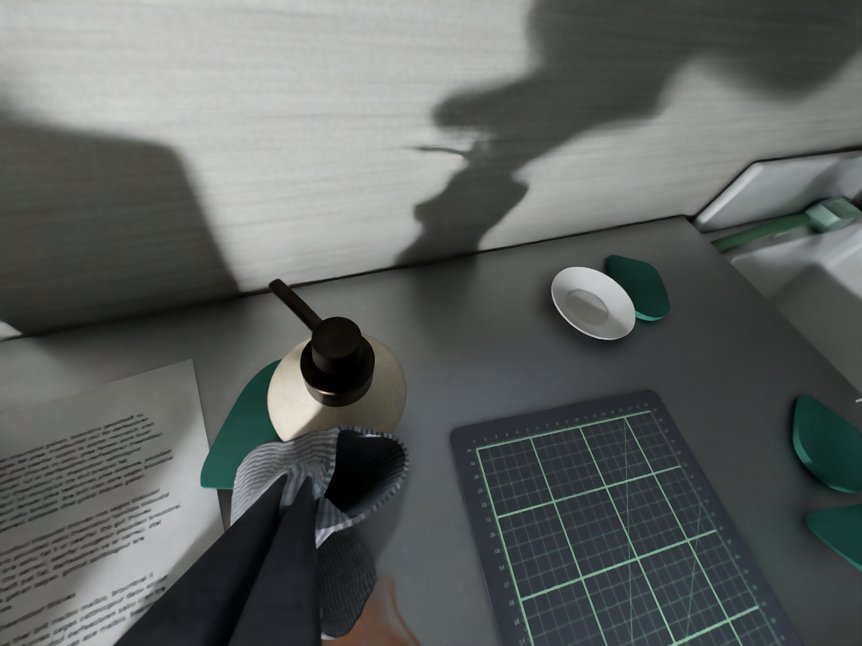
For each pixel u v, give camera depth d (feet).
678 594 0.858
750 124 1.363
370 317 1.136
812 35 1.090
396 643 0.726
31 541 0.711
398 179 0.963
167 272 0.936
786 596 0.908
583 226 1.536
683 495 0.993
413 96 0.789
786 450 1.144
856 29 1.140
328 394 0.471
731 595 0.878
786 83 1.237
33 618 0.655
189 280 0.985
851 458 1.139
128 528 0.748
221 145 0.726
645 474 1.007
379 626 0.737
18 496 0.744
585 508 0.928
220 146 0.727
